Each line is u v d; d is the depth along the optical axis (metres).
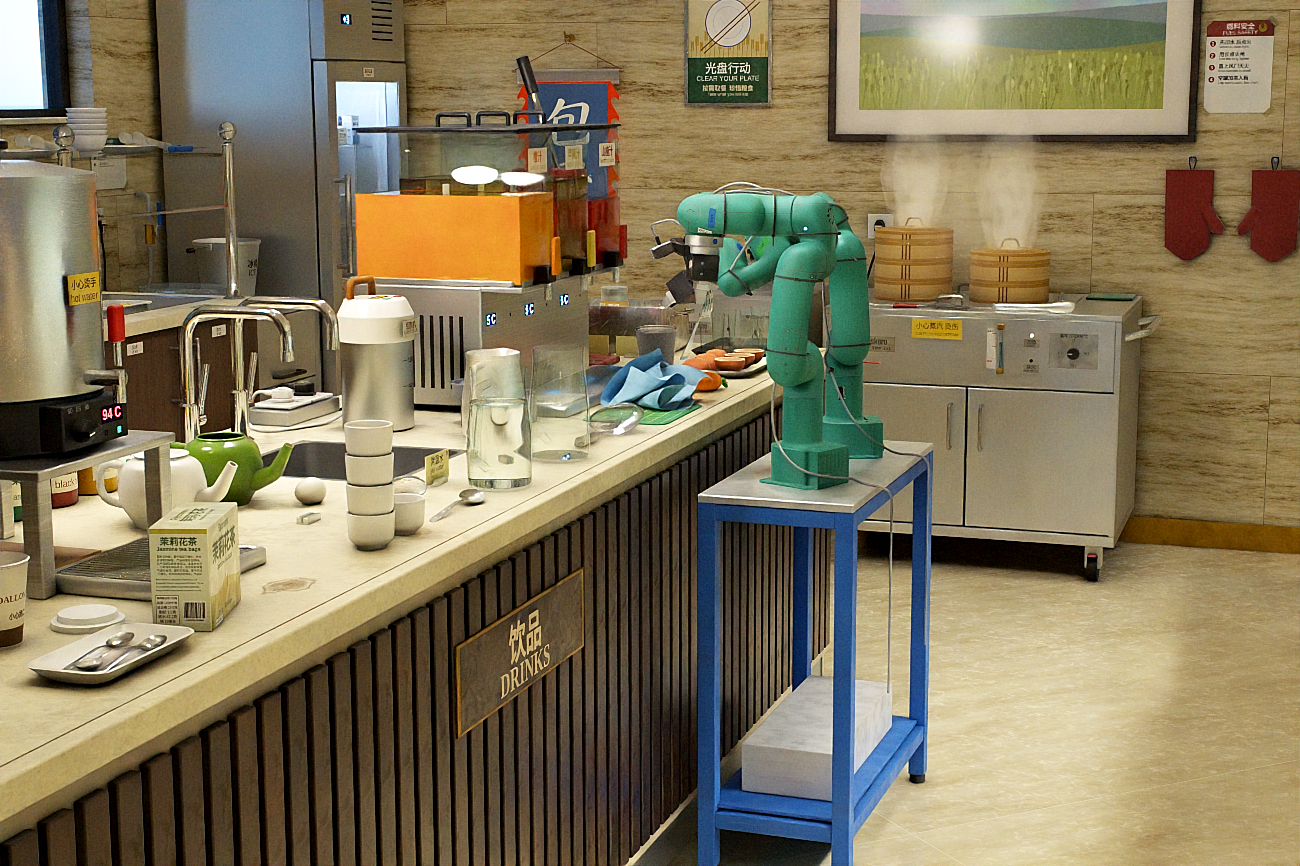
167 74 6.993
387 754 2.705
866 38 6.914
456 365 4.049
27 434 2.626
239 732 2.327
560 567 3.289
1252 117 6.556
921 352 6.357
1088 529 6.273
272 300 3.630
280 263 6.967
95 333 2.700
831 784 3.952
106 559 2.697
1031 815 4.301
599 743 3.516
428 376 4.074
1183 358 6.749
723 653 4.245
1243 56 6.533
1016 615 5.937
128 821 2.118
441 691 2.863
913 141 6.904
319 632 2.489
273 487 3.307
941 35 6.828
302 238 6.923
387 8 7.205
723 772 4.382
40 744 2.008
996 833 4.198
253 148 6.929
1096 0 6.645
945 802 4.380
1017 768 4.599
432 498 3.213
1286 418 6.672
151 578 2.411
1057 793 4.436
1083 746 4.752
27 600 2.577
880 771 4.155
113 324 2.643
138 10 6.925
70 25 6.685
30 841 1.958
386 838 2.716
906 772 4.572
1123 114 6.675
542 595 3.208
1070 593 6.196
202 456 3.113
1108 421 6.199
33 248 2.594
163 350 5.909
